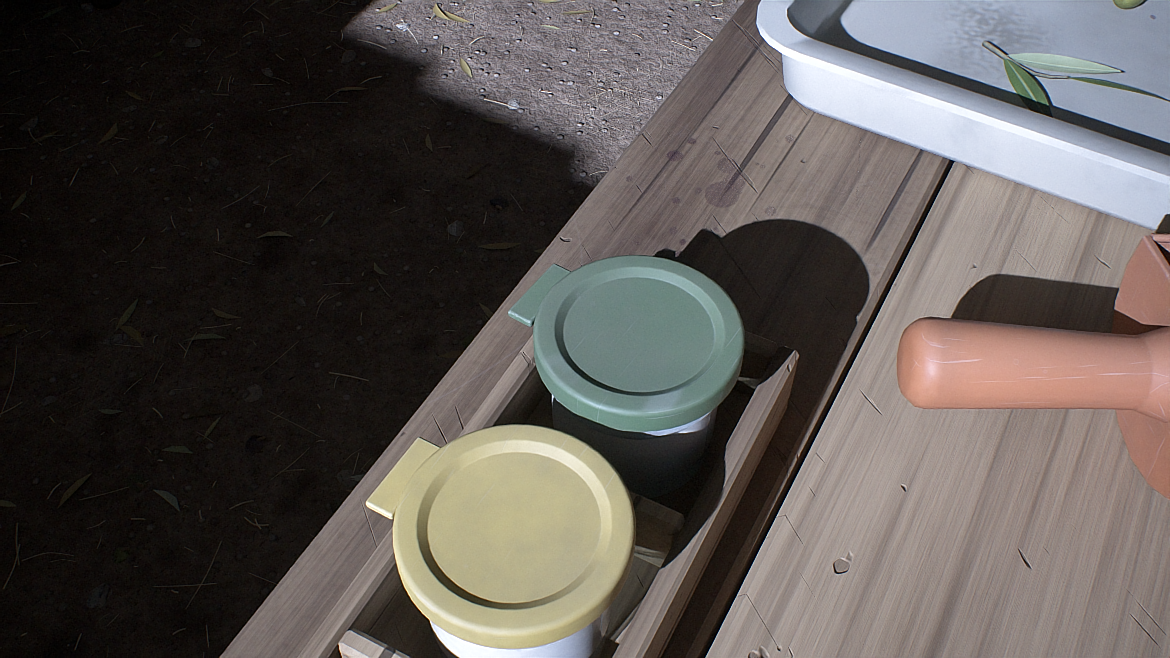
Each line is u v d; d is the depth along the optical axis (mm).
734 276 482
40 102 1929
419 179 1805
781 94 564
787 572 391
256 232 1726
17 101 1930
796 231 500
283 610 380
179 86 1960
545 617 304
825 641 374
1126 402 386
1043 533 401
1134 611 382
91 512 1402
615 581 312
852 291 477
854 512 407
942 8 607
